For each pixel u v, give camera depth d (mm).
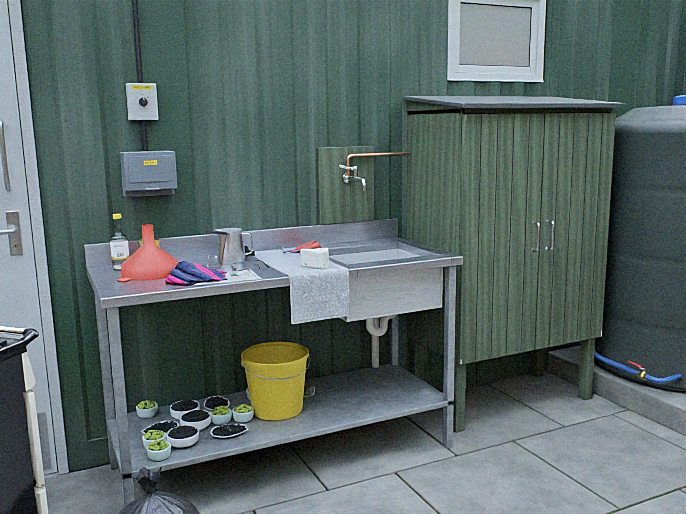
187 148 2736
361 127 3073
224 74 2763
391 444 2952
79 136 2566
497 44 3336
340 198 3052
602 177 3130
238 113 2816
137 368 2816
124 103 2607
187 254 2792
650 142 3051
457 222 2860
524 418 3190
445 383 2858
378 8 2995
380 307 2701
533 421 3157
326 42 2925
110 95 2589
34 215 2531
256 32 2785
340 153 3014
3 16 2387
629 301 3240
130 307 2760
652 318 3159
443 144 2899
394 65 3091
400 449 2906
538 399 3406
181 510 1933
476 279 2913
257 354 2844
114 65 2576
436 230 3016
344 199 3061
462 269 2871
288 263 2631
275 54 2834
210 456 2429
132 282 2366
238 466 2782
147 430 2599
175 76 2667
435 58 3166
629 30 3652
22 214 2523
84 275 2661
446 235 2946
